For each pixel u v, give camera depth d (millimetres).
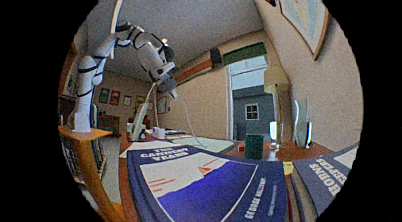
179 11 960
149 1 534
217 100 1757
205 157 148
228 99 1705
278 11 310
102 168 385
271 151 311
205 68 1957
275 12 369
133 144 324
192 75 2260
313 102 338
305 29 160
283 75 777
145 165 86
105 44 175
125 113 2831
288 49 560
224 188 63
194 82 2289
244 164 112
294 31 291
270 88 1023
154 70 285
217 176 86
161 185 57
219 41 1831
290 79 793
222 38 1727
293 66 590
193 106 2173
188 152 170
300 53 361
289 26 315
